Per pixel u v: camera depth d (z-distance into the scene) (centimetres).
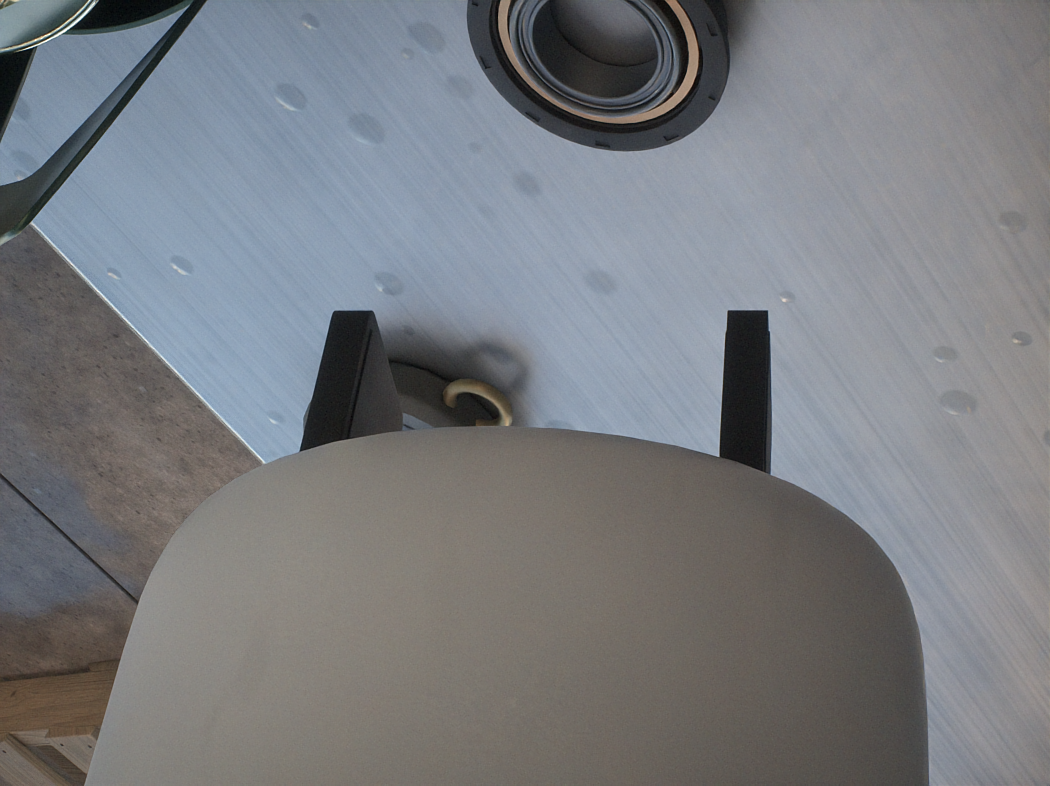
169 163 28.1
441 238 26.9
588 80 22.8
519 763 13.0
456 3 23.3
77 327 195.7
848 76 21.7
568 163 24.7
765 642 13.9
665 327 26.5
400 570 14.3
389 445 15.5
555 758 13.0
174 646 15.1
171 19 25.6
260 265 29.2
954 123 21.6
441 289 27.8
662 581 14.0
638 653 13.6
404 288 28.2
